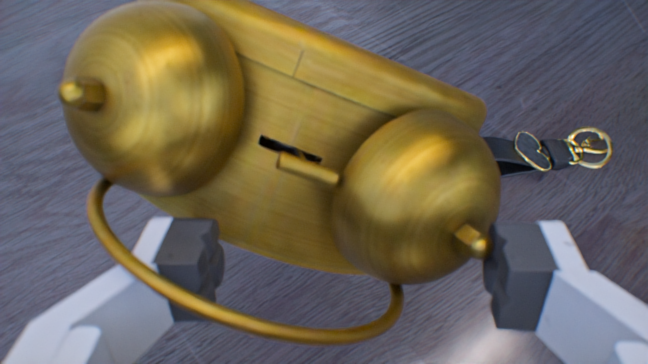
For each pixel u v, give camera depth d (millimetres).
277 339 94
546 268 99
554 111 433
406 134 113
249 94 121
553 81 453
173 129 103
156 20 105
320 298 340
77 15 517
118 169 109
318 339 97
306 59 117
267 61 118
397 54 477
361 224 113
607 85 450
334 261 137
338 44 118
